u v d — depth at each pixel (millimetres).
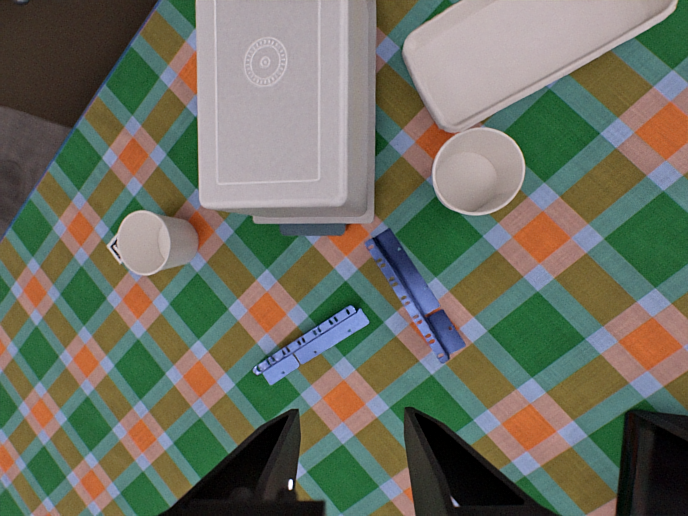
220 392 434
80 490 513
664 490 283
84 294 482
